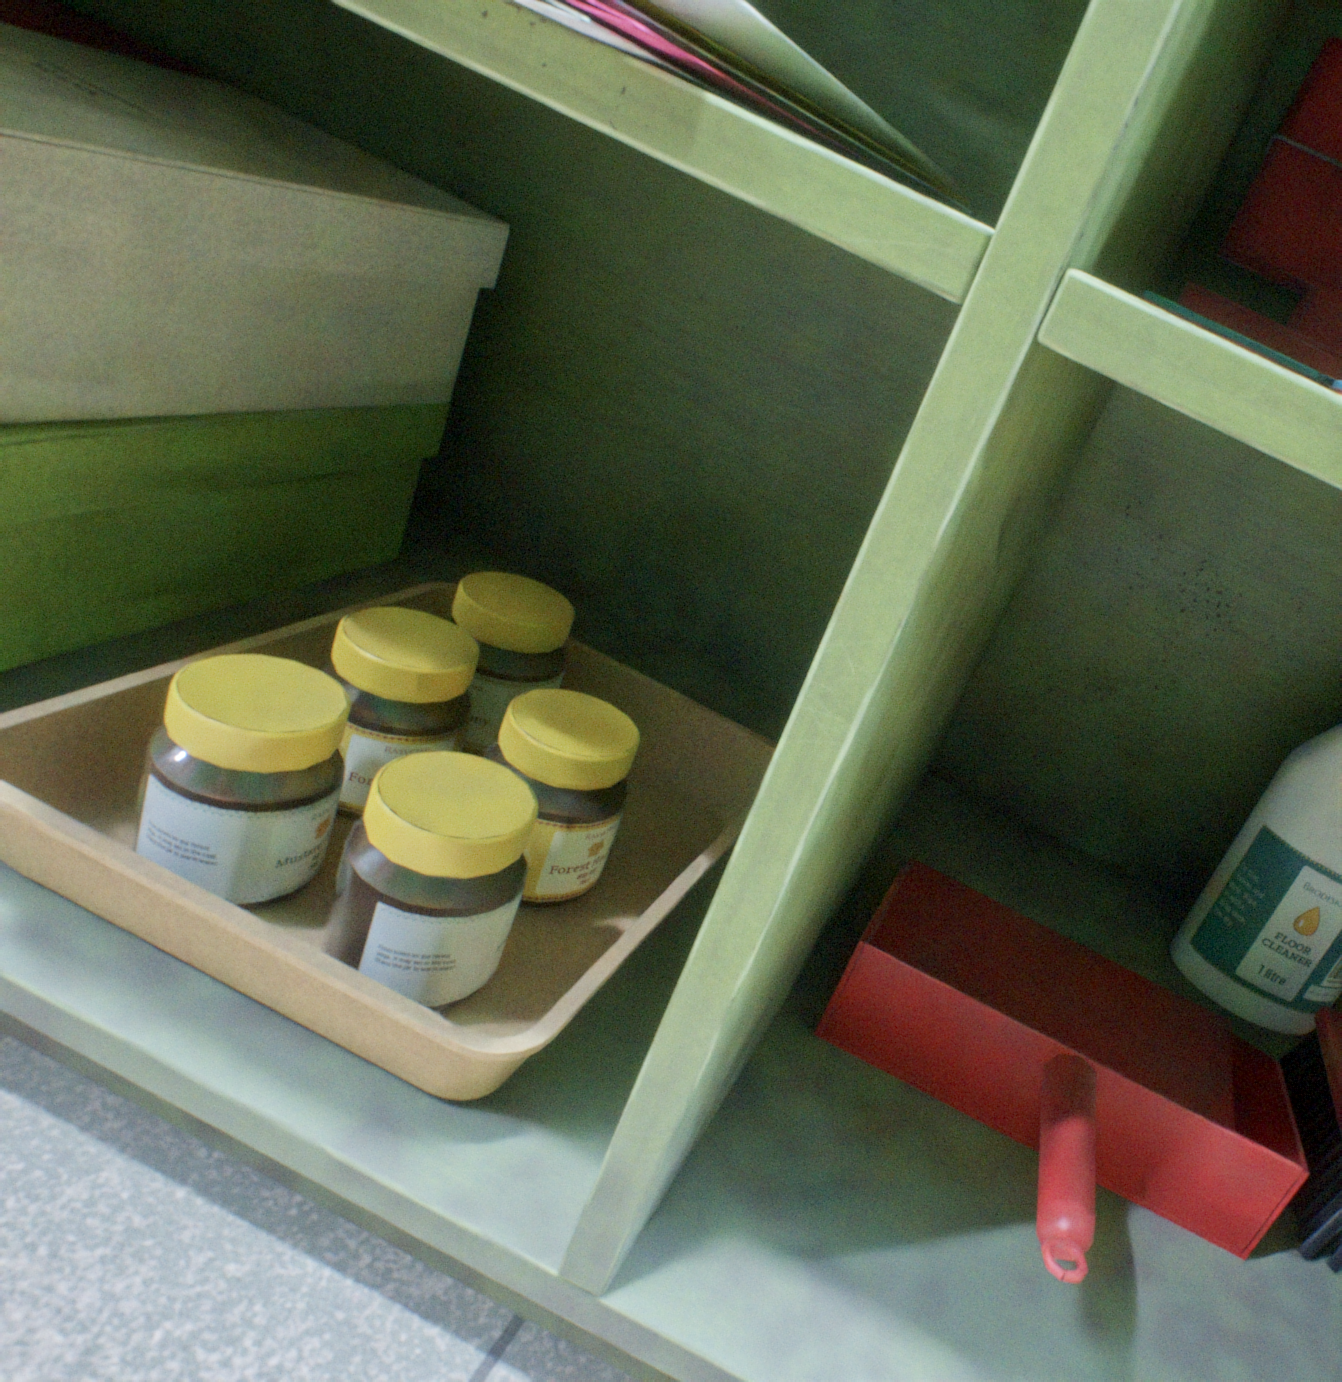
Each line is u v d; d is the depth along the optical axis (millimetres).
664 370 765
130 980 394
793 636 805
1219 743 764
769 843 299
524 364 785
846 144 396
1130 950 711
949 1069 508
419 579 745
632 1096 335
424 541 799
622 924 527
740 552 794
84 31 641
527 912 507
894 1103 500
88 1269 362
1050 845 794
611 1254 356
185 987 400
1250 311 483
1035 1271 450
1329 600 720
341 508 675
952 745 805
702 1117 400
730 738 646
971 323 248
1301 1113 599
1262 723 754
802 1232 420
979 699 790
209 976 409
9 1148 384
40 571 496
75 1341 344
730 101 291
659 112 249
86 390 479
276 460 596
